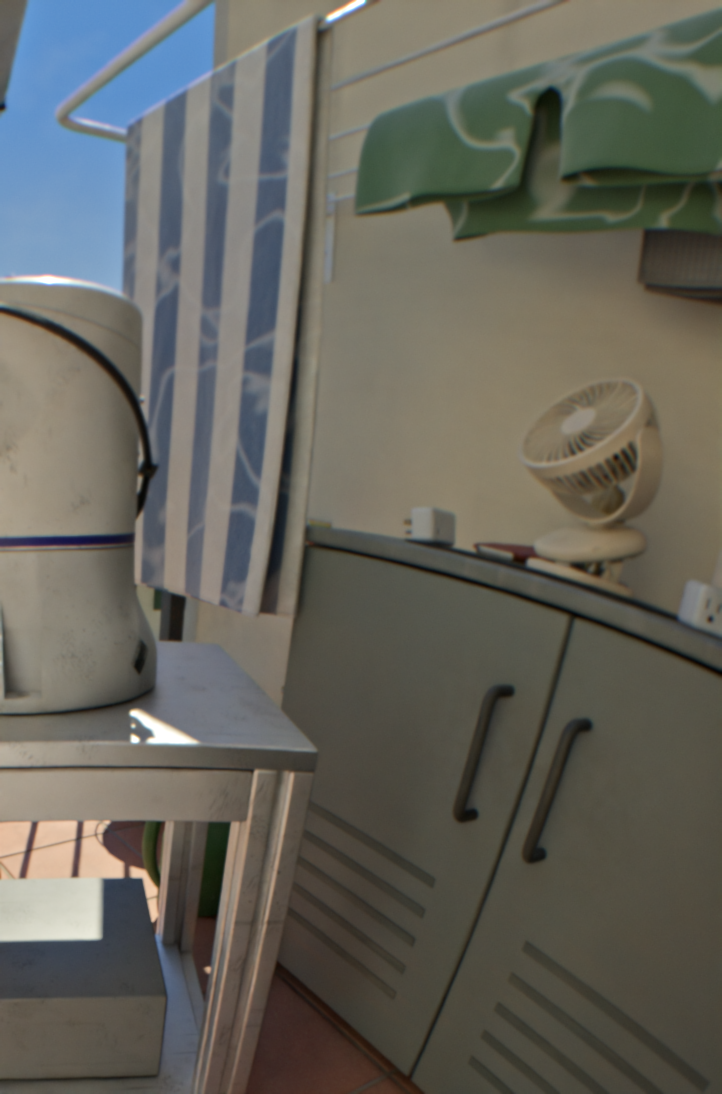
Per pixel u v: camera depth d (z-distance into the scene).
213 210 0.479
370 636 0.655
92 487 0.365
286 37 0.267
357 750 0.732
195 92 0.379
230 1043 0.573
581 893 0.542
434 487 0.819
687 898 0.448
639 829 0.471
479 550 0.619
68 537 0.379
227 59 0.560
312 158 0.367
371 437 0.865
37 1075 0.650
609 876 0.511
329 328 0.811
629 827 0.479
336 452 0.936
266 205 0.424
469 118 0.302
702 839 0.422
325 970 0.904
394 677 0.649
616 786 0.478
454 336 0.652
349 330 0.784
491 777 0.590
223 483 0.676
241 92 0.344
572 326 0.507
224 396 0.614
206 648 0.613
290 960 0.965
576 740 0.497
